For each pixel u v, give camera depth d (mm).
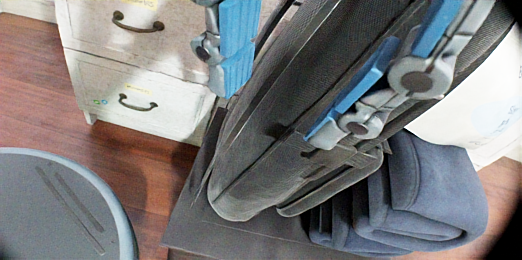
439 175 240
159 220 692
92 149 799
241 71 121
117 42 554
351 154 188
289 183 255
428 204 225
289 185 259
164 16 488
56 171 473
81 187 464
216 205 344
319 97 181
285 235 400
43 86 934
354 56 153
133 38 539
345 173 290
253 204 304
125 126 897
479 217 222
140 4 474
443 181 238
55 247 375
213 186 339
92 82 670
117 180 746
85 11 503
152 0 464
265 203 292
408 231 244
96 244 398
